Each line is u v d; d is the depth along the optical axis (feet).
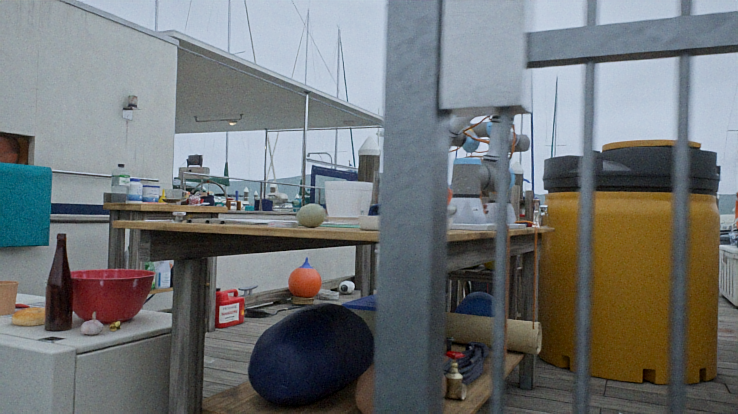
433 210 2.683
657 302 9.697
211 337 12.199
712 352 10.080
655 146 9.913
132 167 13.402
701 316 9.859
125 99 13.176
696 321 9.806
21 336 5.301
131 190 11.328
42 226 11.117
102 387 5.196
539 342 8.638
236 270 16.942
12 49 10.789
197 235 5.685
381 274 2.758
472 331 8.738
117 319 5.958
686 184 2.323
